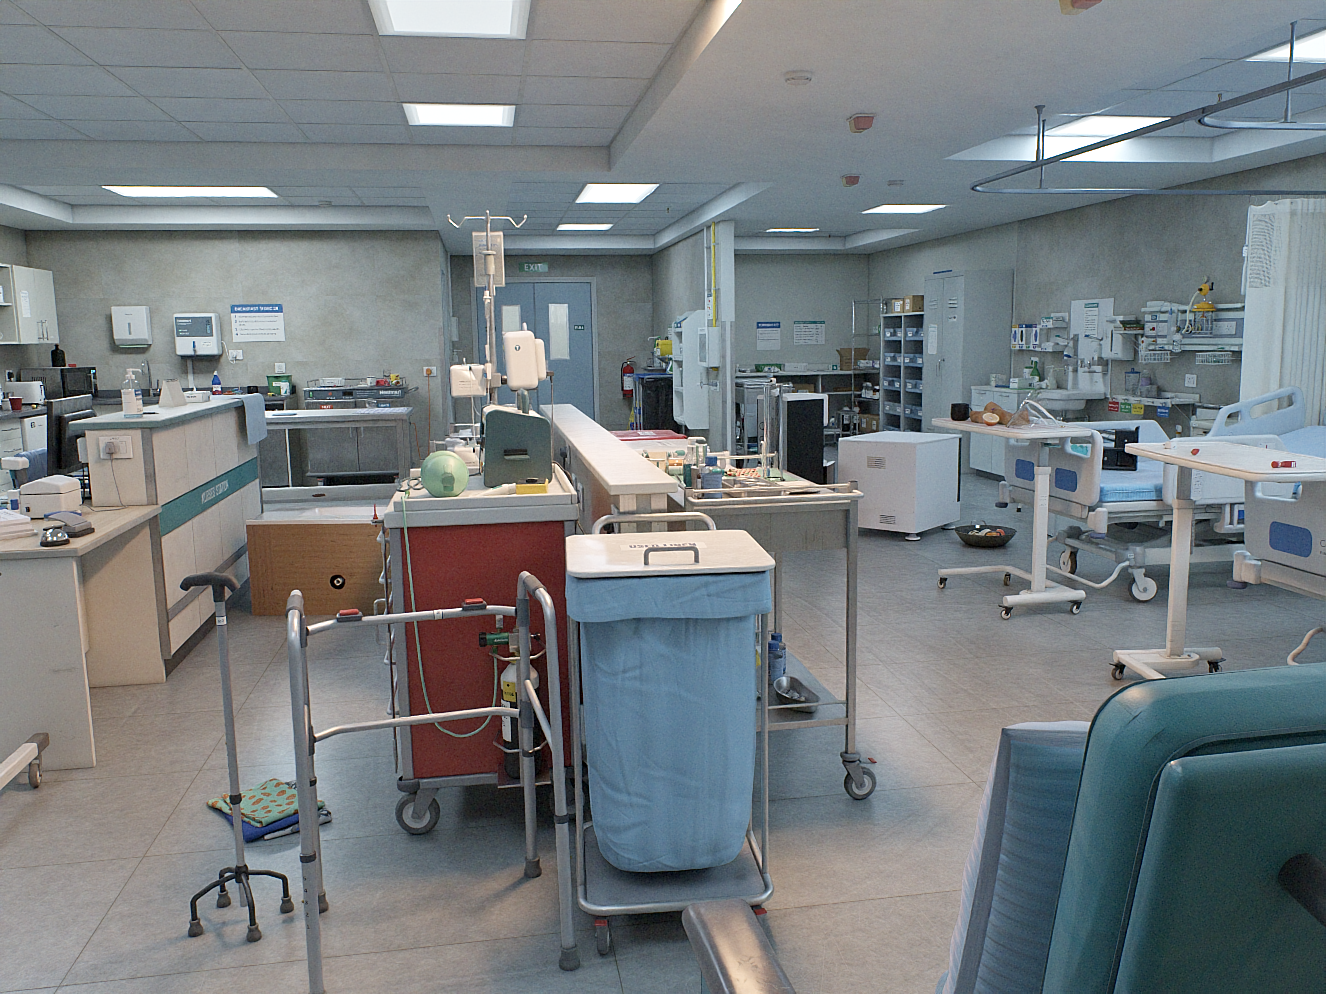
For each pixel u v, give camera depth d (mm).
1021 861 804
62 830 3088
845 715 3172
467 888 2724
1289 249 6304
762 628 2435
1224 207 7354
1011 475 5950
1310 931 622
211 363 9983
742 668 2402
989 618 5200
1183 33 3802
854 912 2580
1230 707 628
